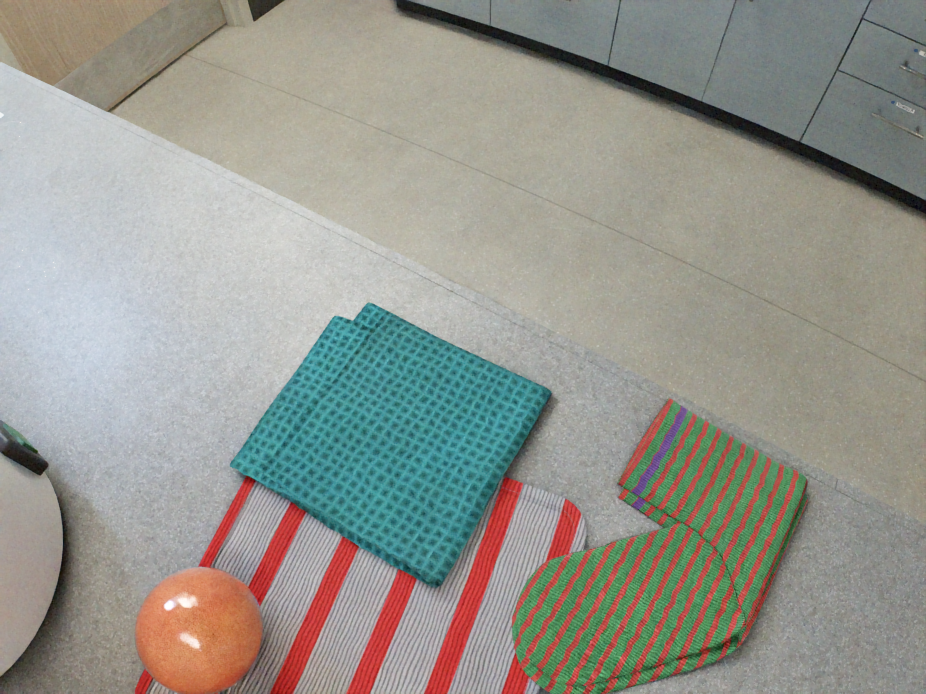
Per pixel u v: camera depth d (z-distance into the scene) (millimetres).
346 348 532
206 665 336
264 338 545
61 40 1832
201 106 2133
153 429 500
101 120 719
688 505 452
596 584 423
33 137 710
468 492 451
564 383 516
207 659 337
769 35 1635
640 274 1694
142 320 558
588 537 448
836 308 1624
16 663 398
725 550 428
